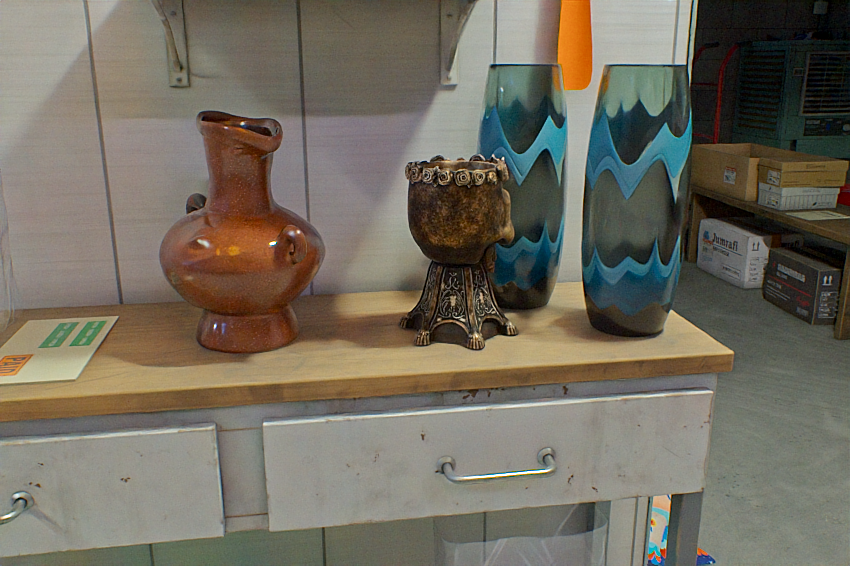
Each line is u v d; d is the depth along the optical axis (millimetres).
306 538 1176
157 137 982
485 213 832
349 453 802
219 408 784
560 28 998
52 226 992
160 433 763
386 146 1030
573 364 820
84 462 759
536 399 833
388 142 1029
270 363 819
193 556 1154
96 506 774
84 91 953
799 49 4950
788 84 5004
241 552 1165
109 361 826
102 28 937
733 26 5473
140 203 1001
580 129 1066
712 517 1885
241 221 813
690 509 911
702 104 5597
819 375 2723
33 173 970
